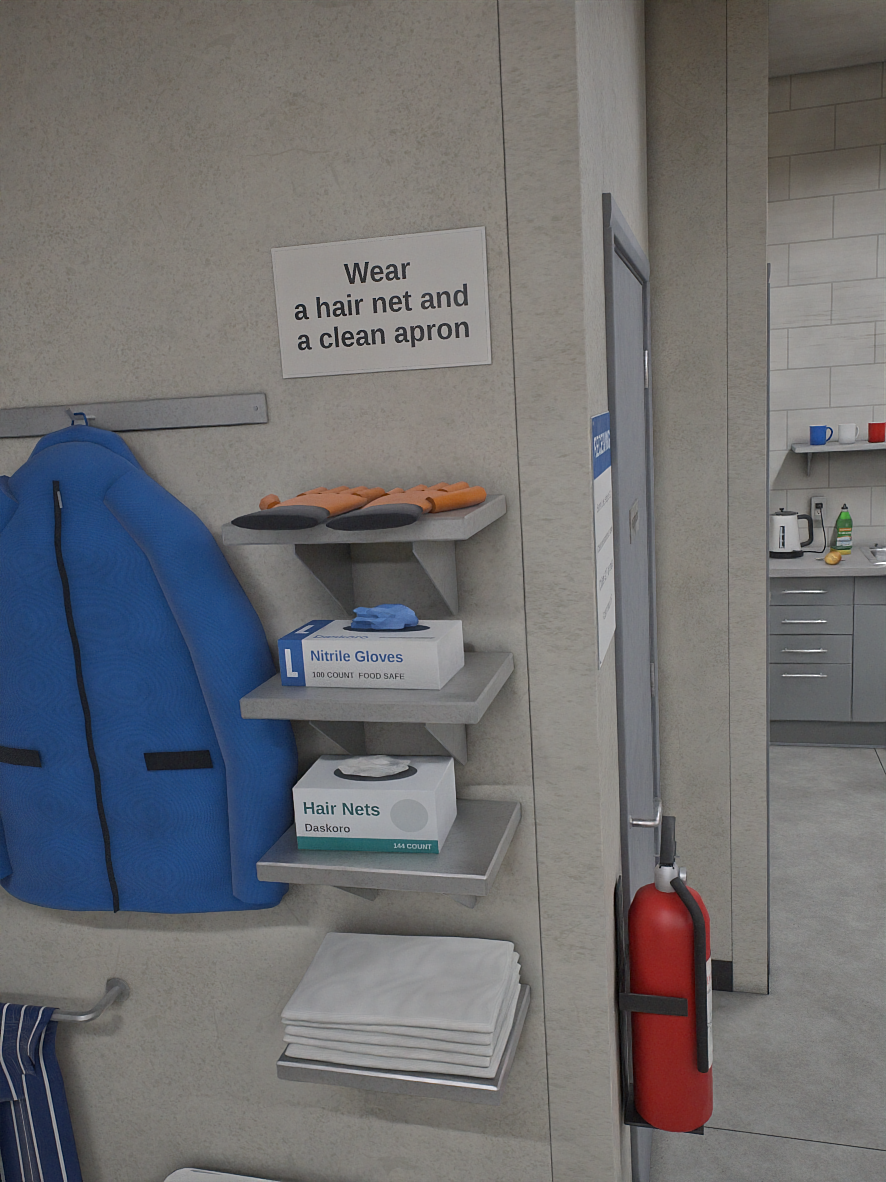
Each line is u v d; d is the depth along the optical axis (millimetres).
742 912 3047
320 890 1653
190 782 1542
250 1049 1752
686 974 1621
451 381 1431
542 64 1319
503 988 1449
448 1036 1381
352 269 1431
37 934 1818
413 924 1623
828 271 5082
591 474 1420
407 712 1283
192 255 1490
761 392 2739
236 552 1569
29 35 1485
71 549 1487
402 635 1353
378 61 1369
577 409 1395
